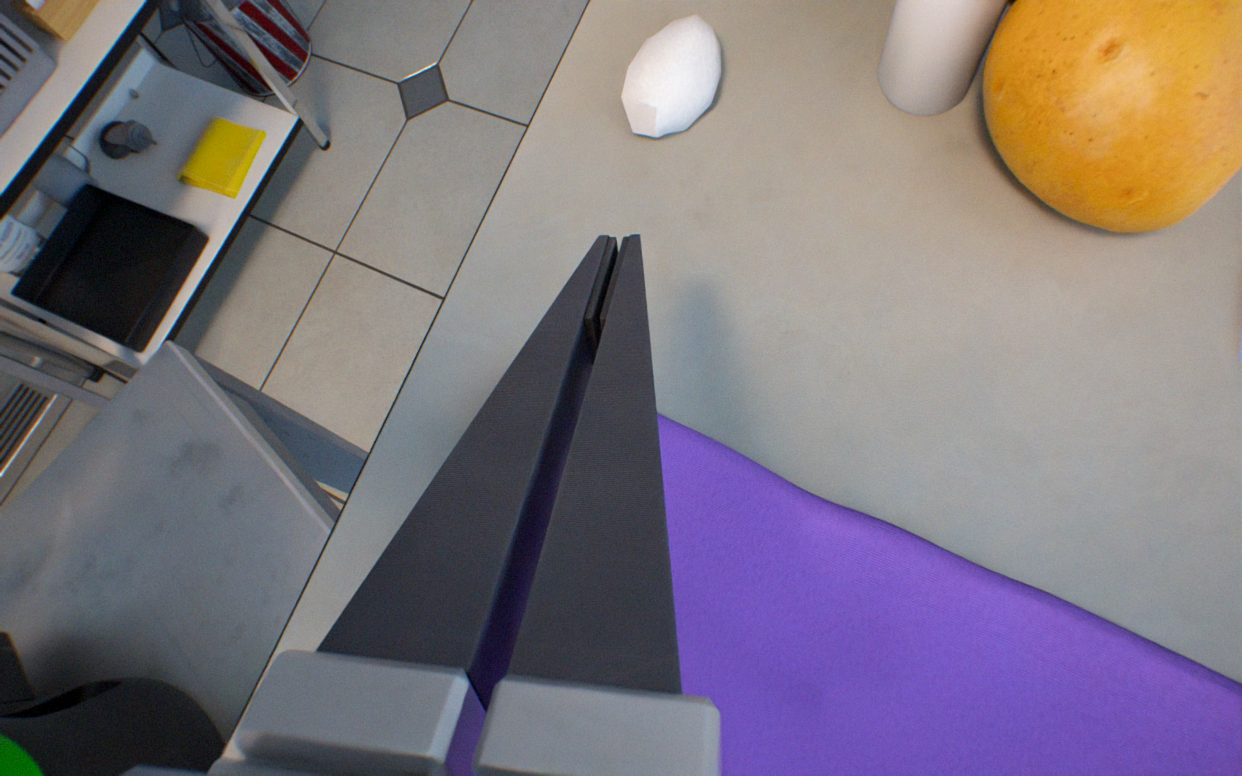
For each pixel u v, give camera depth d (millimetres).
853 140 251
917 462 210
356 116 1449
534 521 109
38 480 346
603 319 138
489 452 112
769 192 249
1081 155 192
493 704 79
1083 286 220
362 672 83
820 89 261
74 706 270
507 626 97
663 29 256
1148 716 178
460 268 259
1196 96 174
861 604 196
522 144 274
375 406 1214
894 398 218
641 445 109
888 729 183
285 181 1420
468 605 91
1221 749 174
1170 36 173
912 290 229
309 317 1298
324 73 1505
